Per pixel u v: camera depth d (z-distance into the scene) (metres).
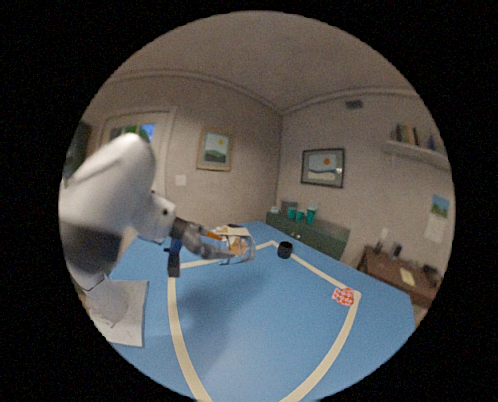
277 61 0.319
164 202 0.140
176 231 0.156
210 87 0.611
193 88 0.507
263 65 0.398
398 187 0.340
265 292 0.326
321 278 0.377
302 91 0.729
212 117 0.823
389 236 0.438
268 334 0.157
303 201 1.346
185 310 0.182
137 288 0.141
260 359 0.076
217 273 0.395
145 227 0.103
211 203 1.139
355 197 0.774
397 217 0.369
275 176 1.661
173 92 0.398
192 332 0.119
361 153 0.623
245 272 0.429
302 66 0.316
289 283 0.371
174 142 0.690
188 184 0.921
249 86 0.772
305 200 1.318
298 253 0.603
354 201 0.787
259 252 0.601
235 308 0.244
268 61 0.333
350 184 0.805
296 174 1.391
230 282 0.359
